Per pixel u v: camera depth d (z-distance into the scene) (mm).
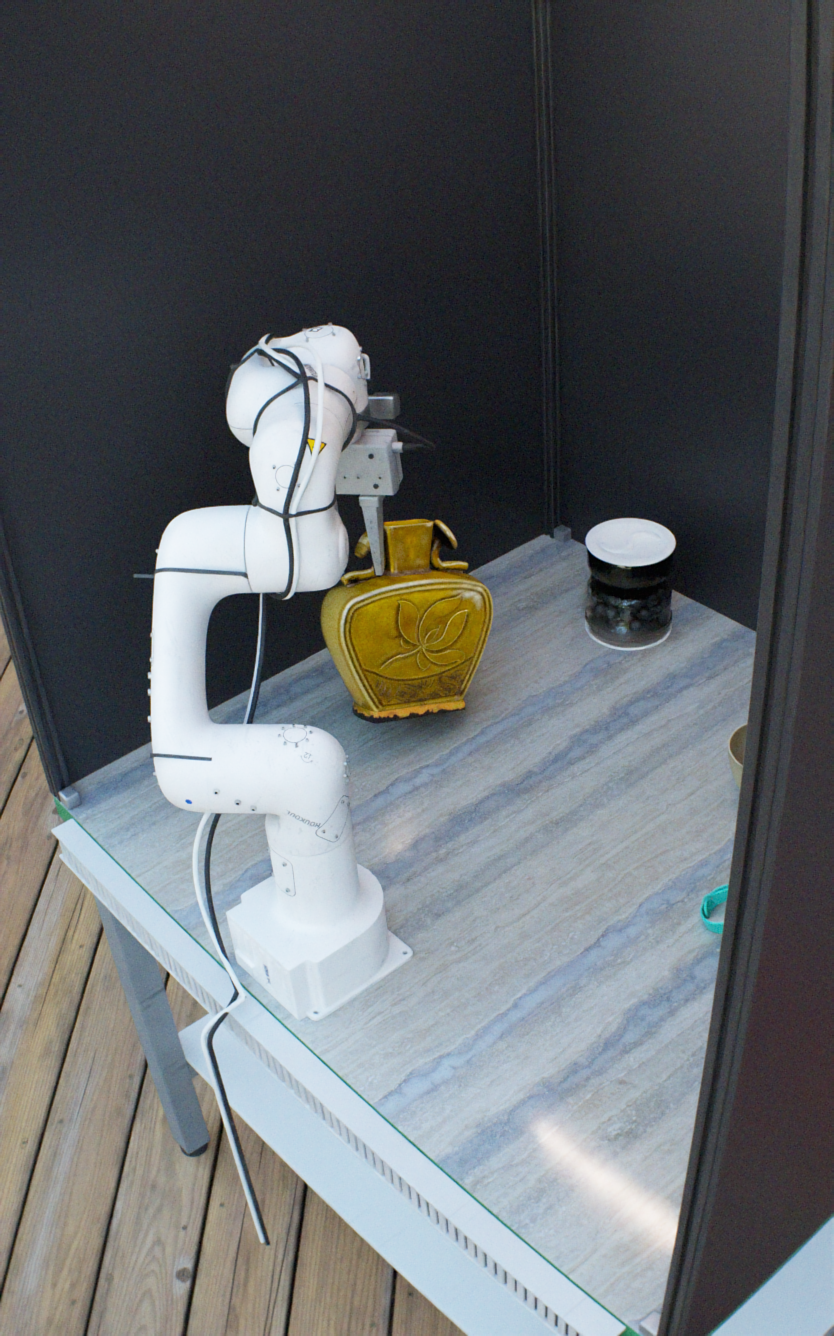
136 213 1348
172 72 1298
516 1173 1156
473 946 1380
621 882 1441
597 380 1815
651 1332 998
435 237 1635
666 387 1723
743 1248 942
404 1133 1198
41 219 1278
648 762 1595
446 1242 1622
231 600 1667
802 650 577
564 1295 1054
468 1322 1525
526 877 1455
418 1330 1751
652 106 1524
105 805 1582
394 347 1669
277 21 1349
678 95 1487
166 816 1562
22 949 2377
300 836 1234
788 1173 924
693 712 1665
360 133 1491
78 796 1577
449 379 1756
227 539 1224
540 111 1643
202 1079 2132
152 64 1278
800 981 750
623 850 1480
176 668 1218
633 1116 1197
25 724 2912
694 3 1402
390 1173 1191
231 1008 1316
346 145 1486
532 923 1401
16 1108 2087
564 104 1628
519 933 1391
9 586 1423
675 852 1472
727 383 1640
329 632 1546
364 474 1449
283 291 1520
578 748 1622
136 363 1431
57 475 1424
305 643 1784
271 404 1248
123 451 1469
